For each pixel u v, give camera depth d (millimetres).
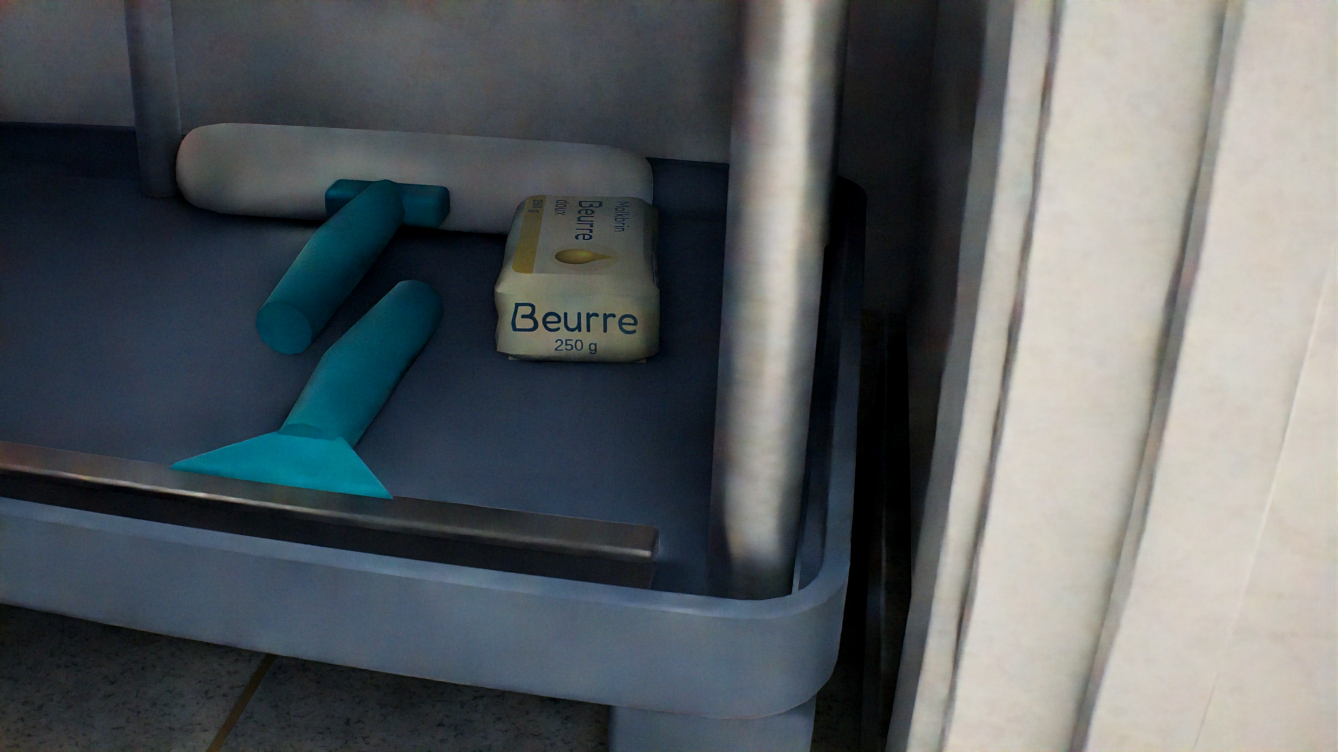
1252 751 314
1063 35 250
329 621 383
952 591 317
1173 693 296
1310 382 271
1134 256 267
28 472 435
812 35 306
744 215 329
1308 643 298
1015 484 293
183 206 709
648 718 386
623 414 514
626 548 407
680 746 389
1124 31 248
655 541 412
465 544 412
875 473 693
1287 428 264
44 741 533
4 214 697
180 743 539
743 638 361
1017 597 306
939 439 349
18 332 565
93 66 782
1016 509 296
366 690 576
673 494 464
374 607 378
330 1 741
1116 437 284
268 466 436
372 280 623
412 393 525
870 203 740
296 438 453
